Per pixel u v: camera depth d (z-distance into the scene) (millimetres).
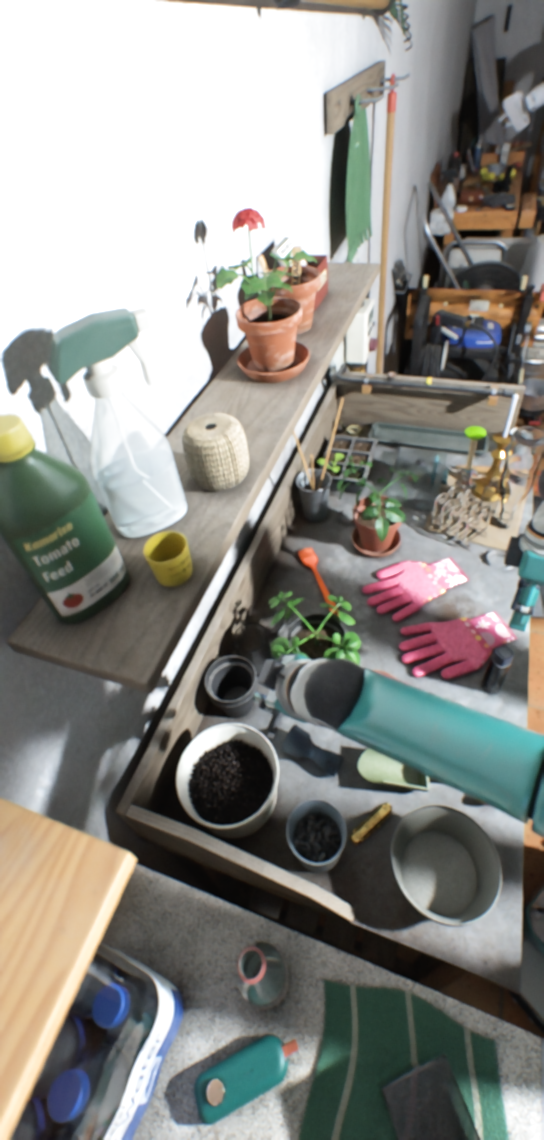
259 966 684
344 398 1535
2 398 471
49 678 605
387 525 1054
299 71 964
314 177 1141
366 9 1224
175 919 731
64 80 474
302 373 809
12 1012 322
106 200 550
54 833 391
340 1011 643
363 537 1188
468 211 2920
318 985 665
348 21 1165
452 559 1175
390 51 1576
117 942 720
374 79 1363
